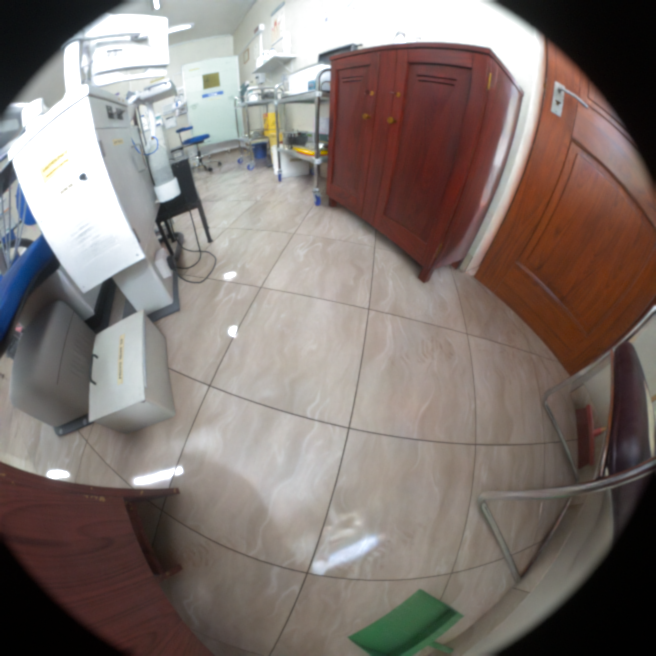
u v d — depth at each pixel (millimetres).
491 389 543
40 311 387
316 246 951
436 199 570
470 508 340
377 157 687
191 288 801
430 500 379
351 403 548
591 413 304
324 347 647
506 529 257
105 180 249
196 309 735
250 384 577
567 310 467
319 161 1003
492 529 267
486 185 491
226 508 379
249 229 1060
